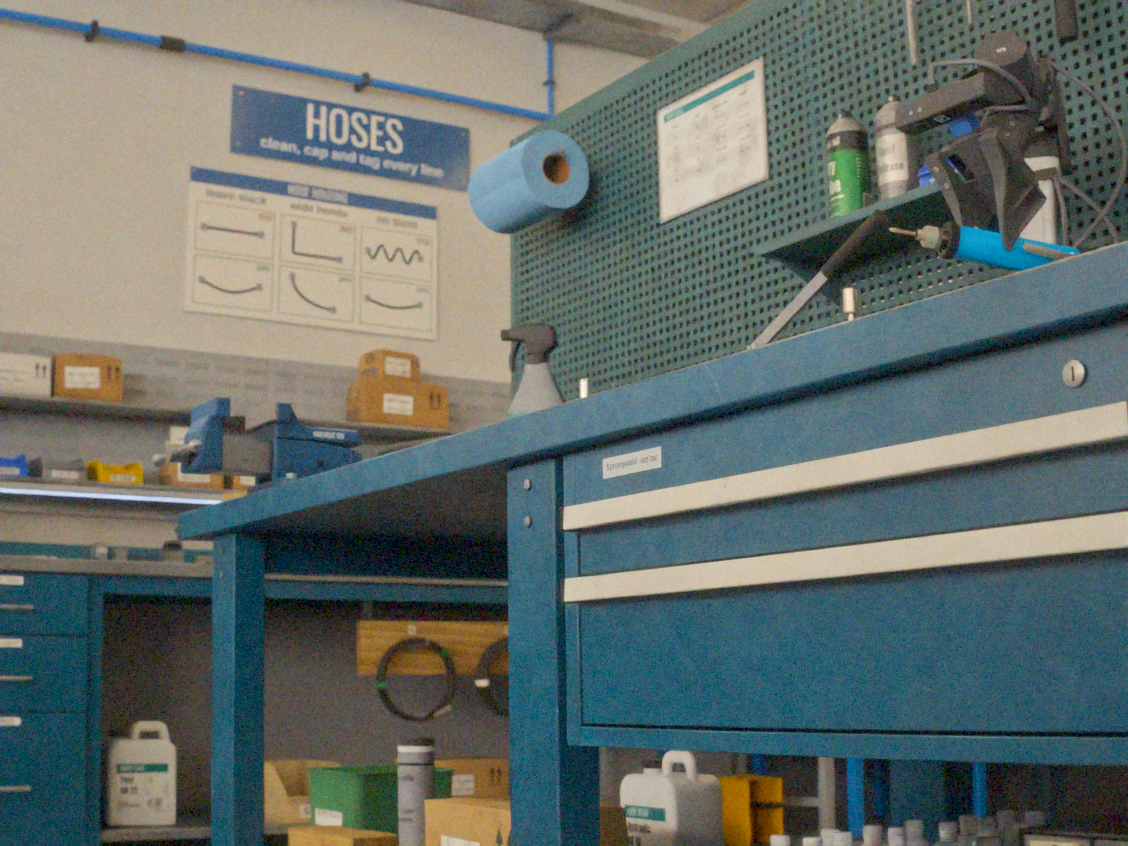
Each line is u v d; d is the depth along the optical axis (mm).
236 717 2665
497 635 4745
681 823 2227
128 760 4094
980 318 1235
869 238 1977
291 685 4861
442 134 5444
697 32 6171
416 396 5039
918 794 2133
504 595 4657
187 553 4722
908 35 2348
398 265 5281
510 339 2571
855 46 2484
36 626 3893
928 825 2111
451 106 5496
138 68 4882
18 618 3872
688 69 2840
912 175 2217
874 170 2428
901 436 1345
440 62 5498
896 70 2367
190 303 4861
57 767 3866
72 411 4569
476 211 3136
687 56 2845
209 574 4152
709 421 1581
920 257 2297
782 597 1466
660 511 1600
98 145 4775
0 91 4627
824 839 1793
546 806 1785
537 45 5737
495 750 5213
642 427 1641
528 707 1836
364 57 5335
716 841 2255
